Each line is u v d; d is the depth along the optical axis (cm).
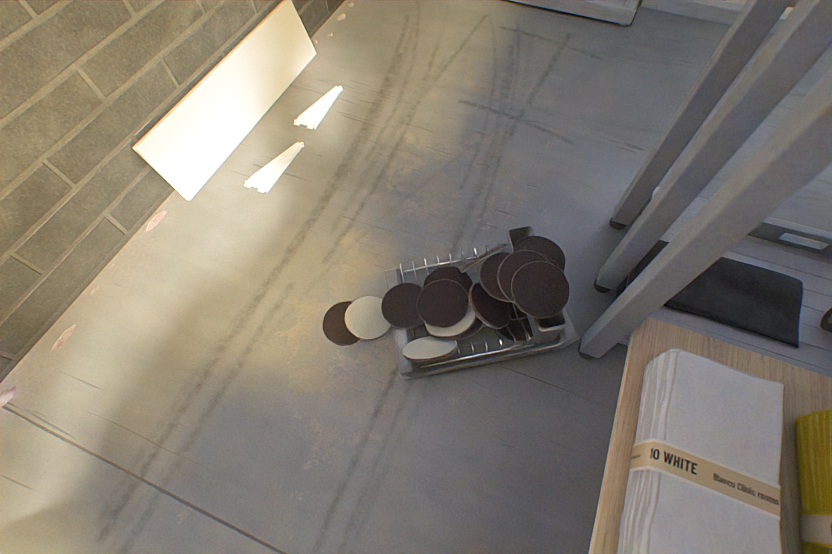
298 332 107.9
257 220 125.2
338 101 150.3
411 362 95.8
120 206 115.7
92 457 93.9
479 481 90.9
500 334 101.4
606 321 86.5
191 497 89.9
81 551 85.4
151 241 121.9
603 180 131.4
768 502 61.5
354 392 100.4
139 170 117.3
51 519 88.2
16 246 95.4
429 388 100.7
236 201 128.7
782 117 144.3
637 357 81.3
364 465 92.6
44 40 87.1
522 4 178.8
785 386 78.4
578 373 102.1
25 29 83.8
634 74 156.0
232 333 107.9
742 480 62.9
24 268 98.2
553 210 126.0
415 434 95.7
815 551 63.9
